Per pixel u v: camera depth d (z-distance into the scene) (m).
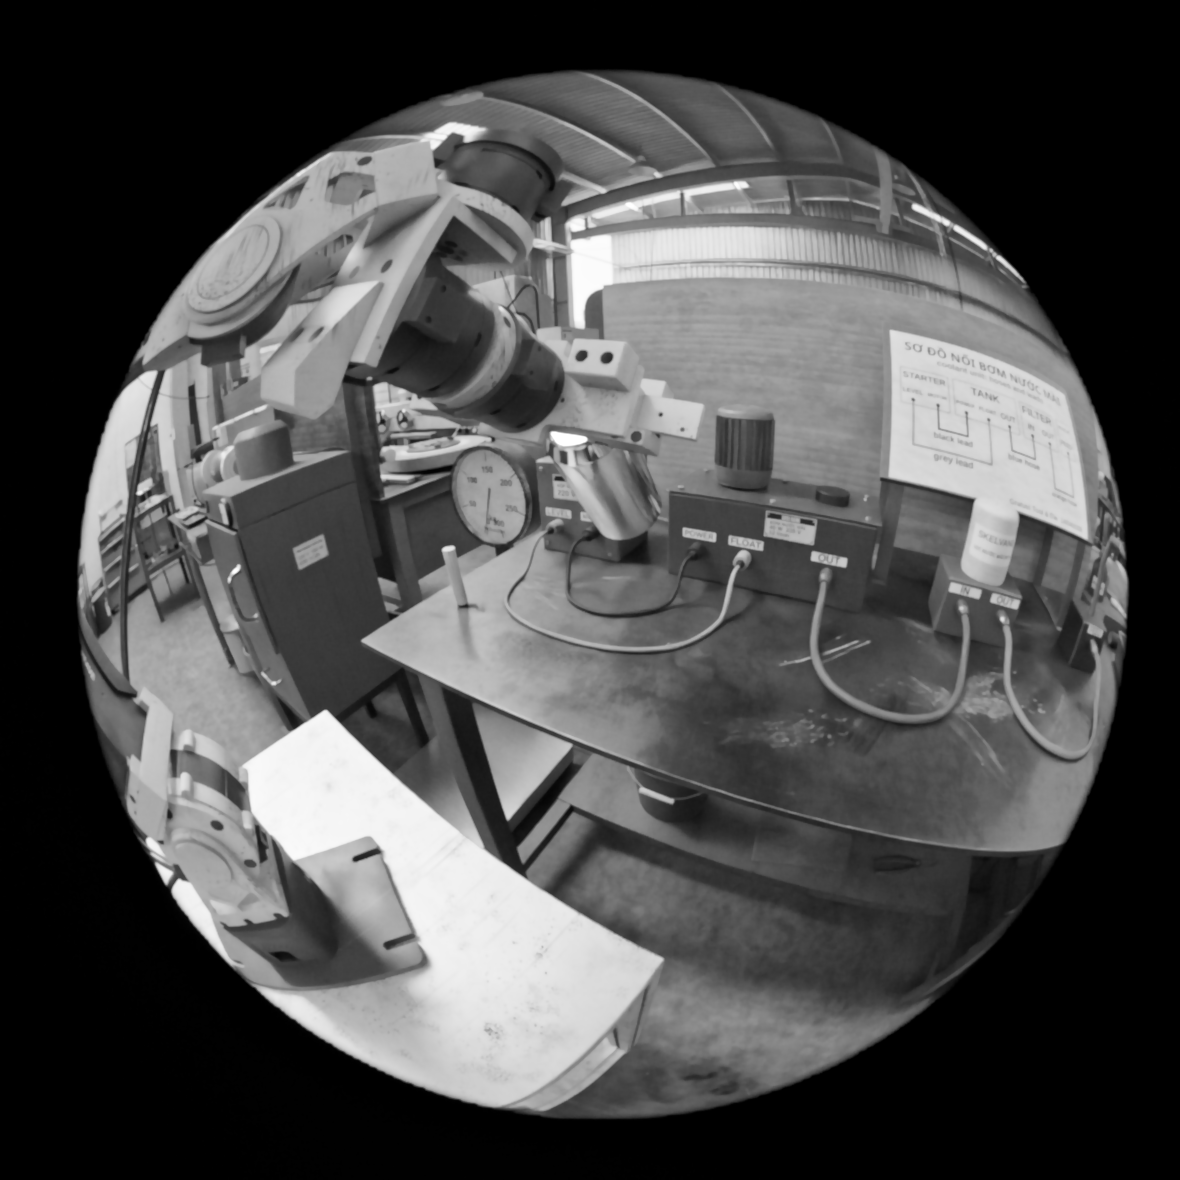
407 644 0.568
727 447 0.634
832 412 0.764
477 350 0.173
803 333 0.721
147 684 1.629
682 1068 0.541
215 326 0.092
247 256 0.080
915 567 0.713
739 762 0.384
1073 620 0.414
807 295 0.679
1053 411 0.442
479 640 0.573
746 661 0.514
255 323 0.108
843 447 0.783
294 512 0.887
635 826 1.020
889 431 0.598
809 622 0.577
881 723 0.403
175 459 3.070
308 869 0.274
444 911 0.270
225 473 1.149
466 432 2.860
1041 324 4.341
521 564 0.770
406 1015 0.184
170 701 1.546
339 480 0.977
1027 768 0.297
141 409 2.357
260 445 0.843
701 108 3.104
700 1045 0.601
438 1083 0.122
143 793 0.106
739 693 0.466
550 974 0.230
